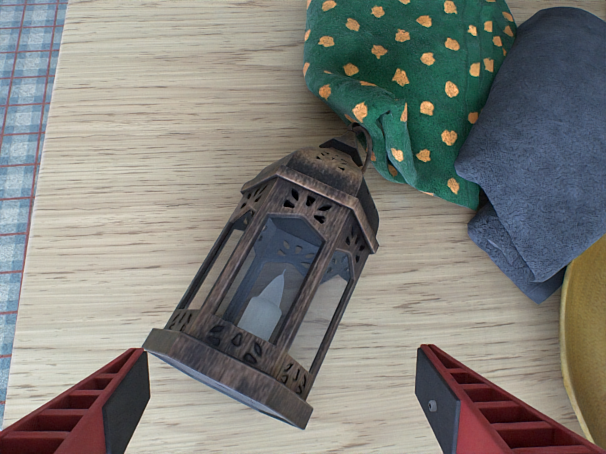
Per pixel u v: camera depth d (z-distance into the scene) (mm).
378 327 266
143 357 127
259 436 237
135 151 297
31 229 271
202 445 233
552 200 269
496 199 261
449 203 304
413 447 242
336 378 253
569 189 272
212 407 241
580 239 265
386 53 311
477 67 315
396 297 275
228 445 234
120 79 319
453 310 275
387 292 276
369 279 278
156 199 285
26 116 1153
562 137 273
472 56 316
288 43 347
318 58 300
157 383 243
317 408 246
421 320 271
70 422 96
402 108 256
